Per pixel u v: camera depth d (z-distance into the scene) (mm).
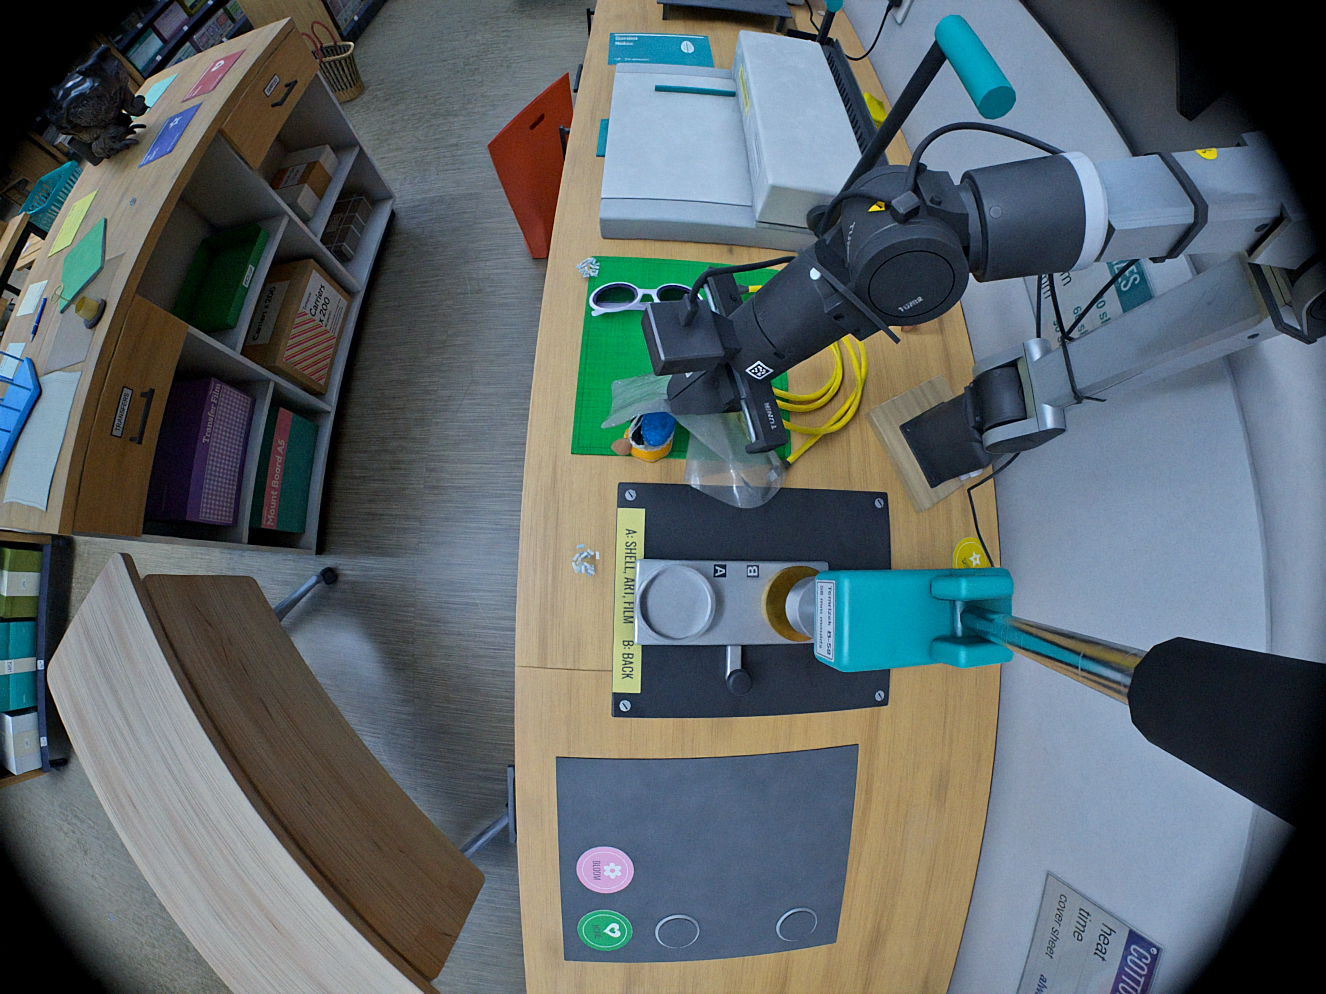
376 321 1460
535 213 1283
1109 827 245
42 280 516
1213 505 202
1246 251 89
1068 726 324
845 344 494
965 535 464
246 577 967
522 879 392
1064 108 273
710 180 486
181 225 785
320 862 583
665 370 246
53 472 446
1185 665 54
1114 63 206
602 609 443
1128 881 207
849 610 252
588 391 474
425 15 1868
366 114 1675
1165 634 236
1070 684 332
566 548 452
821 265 198
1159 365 185
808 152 414
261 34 647
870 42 599
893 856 401
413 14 1876
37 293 509
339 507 1346
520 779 412
